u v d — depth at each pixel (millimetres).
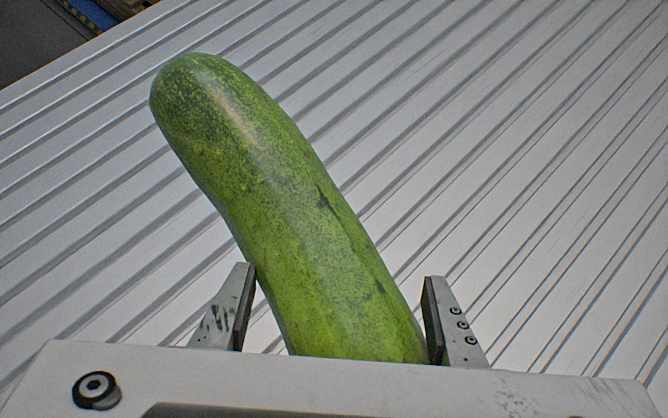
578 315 489
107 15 1778
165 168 555
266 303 488
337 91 618
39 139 575
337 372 119
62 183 544
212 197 186
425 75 634
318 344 170
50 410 107
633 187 552
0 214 522
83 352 120
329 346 168
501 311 477
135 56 647
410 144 577
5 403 108
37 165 554
